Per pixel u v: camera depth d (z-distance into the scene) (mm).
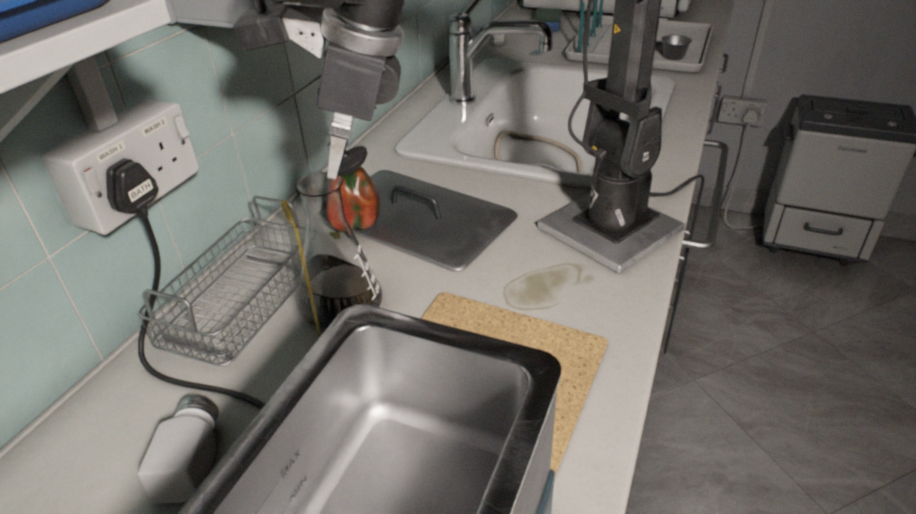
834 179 2006
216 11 693
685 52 1398
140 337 730
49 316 662
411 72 1329
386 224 930
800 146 1990
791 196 2089
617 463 606
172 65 746
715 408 1739
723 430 1680
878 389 1770
